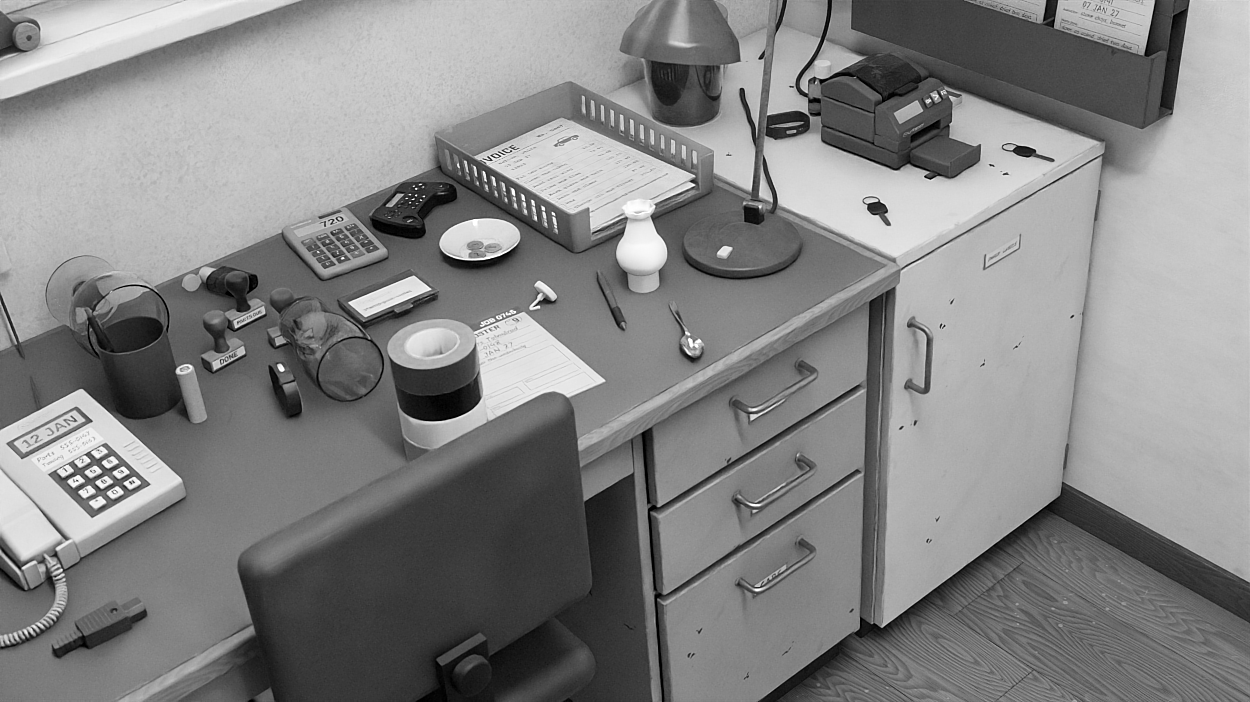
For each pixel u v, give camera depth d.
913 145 2.183
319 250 2.066
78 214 1.950
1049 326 2.332
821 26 2.612
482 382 1.811
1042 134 2.244
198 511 1.649
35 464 1.658
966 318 2.161
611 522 1.936
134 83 1.929
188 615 1.515
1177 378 2.331
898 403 2.133
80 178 1.932
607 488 1.906
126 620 1.495
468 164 2.183
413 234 2.104
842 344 1.989
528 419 1.520
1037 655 2.387
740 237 1.999
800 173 2.194
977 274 2.133
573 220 2.013
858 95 2.166
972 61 2.283
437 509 1.475
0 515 1.566
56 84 1.863
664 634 1.996
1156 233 2.249
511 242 2.056
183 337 1.940
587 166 2.221
